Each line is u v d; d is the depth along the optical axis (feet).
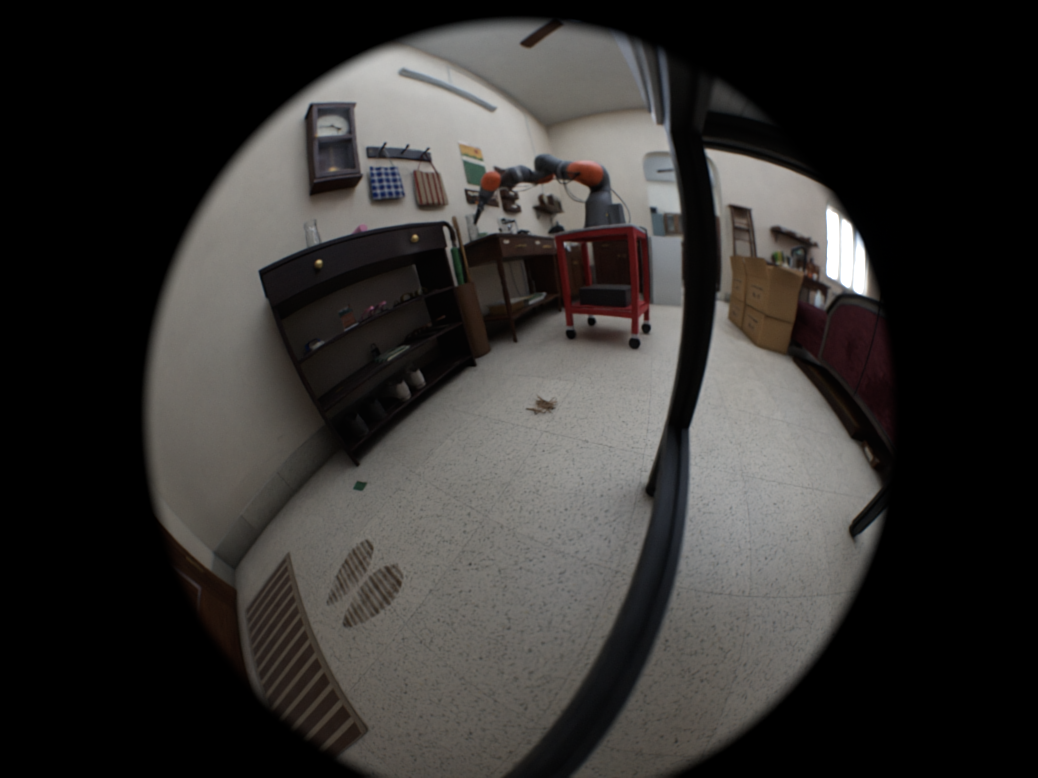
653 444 1.911
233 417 1.251
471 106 2.408
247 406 1.464
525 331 5.653
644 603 0.511
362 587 1.199
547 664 0.757
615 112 3.470
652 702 0.380
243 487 1.363
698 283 0.644
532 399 2.952
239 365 1.263
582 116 4.302
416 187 2.721
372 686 0.531
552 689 0.618
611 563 1.197
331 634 0.782
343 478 2.346
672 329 4.304
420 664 0.758
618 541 1.307
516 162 4.870
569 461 2.001
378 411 2.751
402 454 2.543
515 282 6.491
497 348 4.939
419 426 2.980
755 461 1.327
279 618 0.666
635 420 2.232
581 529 1.457
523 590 1.178
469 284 3.882
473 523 1.662
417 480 2.148
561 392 2.953
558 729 0.208
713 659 0.420
